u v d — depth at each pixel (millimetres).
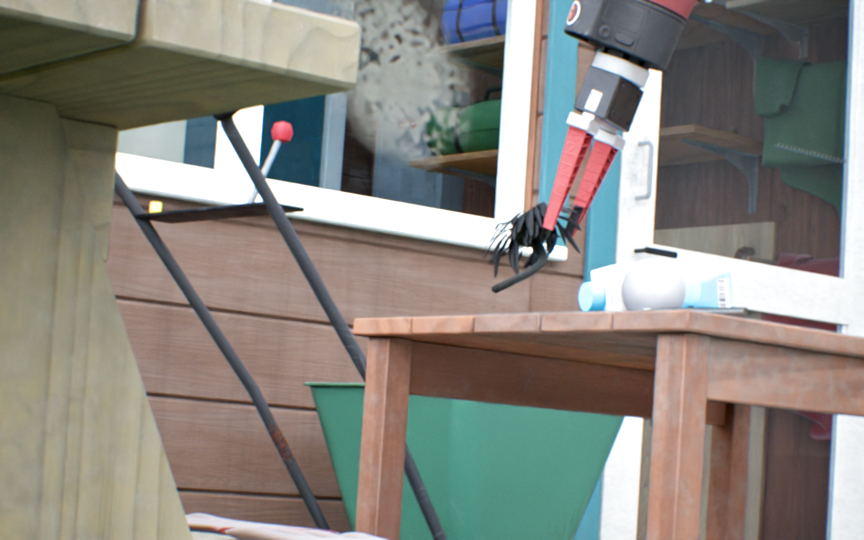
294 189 3467
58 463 1219
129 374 1254
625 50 1855
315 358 3438
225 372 3319
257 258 3369
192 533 1613
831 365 1923
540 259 1878
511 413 3006
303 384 3420
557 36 3814
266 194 2738
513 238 1886
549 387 2246
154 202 2967
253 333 3358
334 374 3463
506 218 3794
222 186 3374
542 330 1891
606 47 1882
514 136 3805
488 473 3002
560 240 3798
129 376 1254
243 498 3331
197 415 3280
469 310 3666
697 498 1776
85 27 1013
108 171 1294
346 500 3188
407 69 3659
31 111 1216
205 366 3294
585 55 3882
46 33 1024
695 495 1774
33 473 1207
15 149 1208
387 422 2070
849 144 4424
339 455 3184
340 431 3173
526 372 2223
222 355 3316
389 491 2069
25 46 1060
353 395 3136
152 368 3228
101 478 1238
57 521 1217
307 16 1102
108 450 1242
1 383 1196
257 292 3366
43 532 1210
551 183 3788
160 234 3248
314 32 1104
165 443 3238
